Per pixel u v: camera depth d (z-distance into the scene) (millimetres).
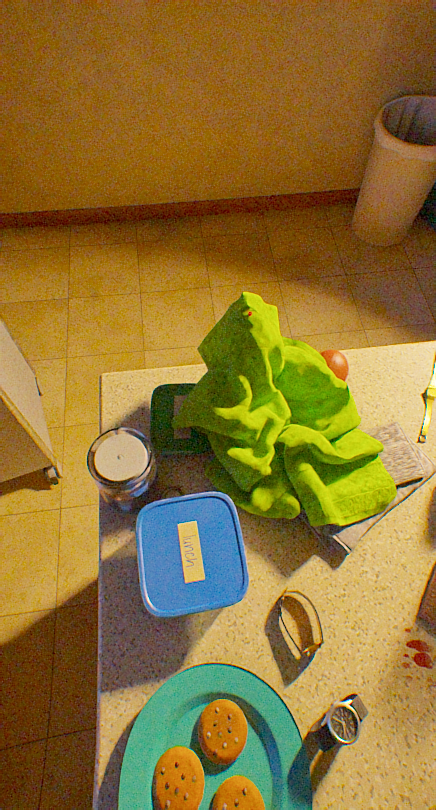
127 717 548
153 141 1947
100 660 575
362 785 525
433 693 563
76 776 1261
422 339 1936
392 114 1921
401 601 608
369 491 646
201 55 1705
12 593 1460
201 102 1838
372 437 701
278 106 1887
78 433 1719
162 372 770
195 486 678
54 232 2210
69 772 1264
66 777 1261
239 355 604
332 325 1968
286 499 629
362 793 523
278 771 520
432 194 2199
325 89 1856
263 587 614
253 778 521
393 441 697
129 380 762
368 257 2154
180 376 767
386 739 542
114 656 576
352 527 637
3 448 1370
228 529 598
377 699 559
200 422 626
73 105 1796
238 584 568
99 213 2199
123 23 1610
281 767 520
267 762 527
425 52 1812
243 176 2135
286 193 2241
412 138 2014
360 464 675
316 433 638
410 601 609
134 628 590
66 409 1765
